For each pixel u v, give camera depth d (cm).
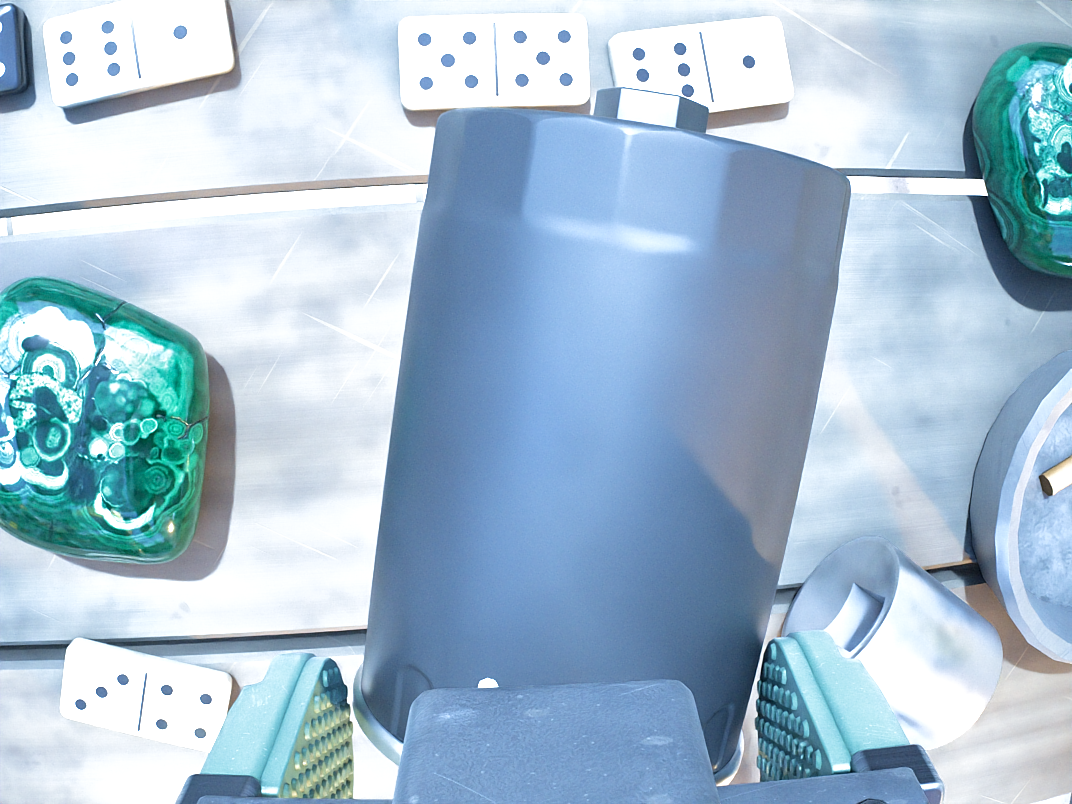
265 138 25.6
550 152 15.1
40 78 24.4
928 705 26.5
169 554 25.1
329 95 25.6
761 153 14.9
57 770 28.3
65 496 23.6
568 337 15.3
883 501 30.0
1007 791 33.1
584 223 15.1
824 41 26.9
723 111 27.0
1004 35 27.5
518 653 16.3
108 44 23.8
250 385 26.9
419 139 26.1
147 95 24.9
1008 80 25.6
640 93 17.3
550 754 10.0
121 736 28.3
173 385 23.8
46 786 28.3
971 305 29.2
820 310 16.5
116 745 28.3
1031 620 28.4
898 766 13.3
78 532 24.0
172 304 26.2
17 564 26.9
